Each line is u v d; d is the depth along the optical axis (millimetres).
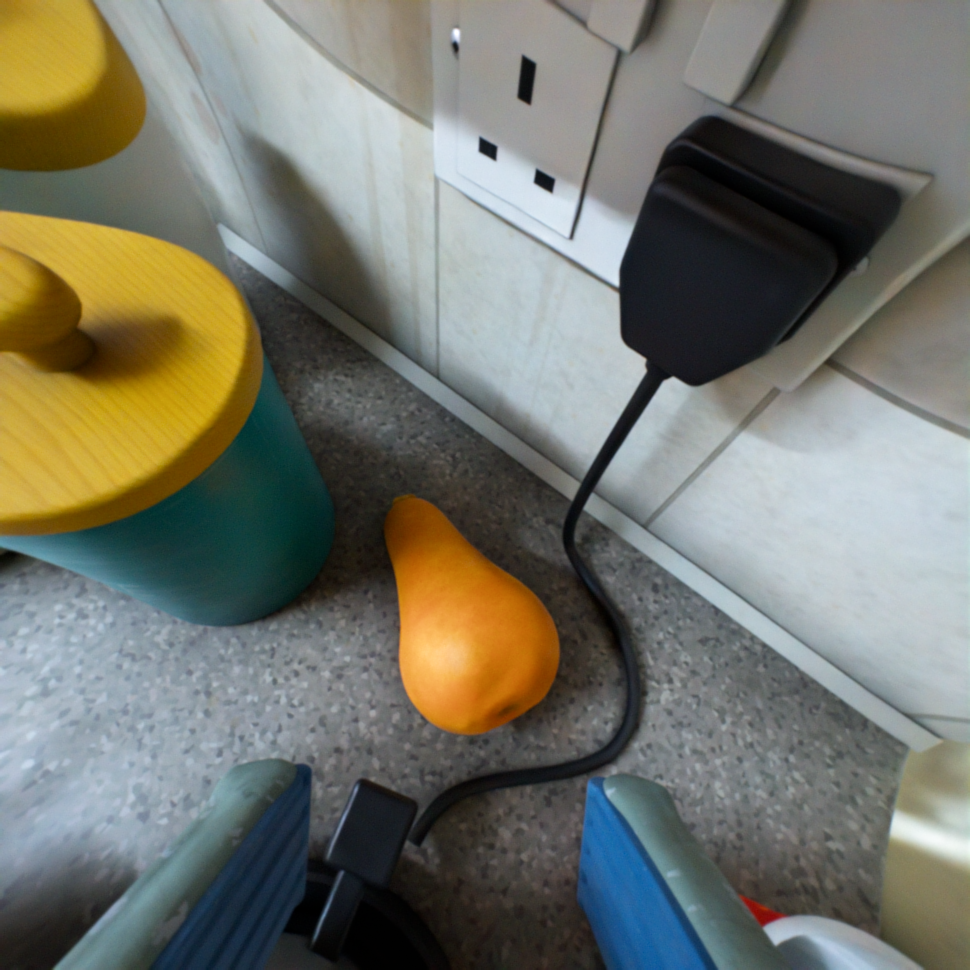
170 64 267
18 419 135
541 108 141
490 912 212
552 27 128
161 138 212
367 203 239
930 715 244
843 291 127
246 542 188
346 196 246
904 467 162
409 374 319
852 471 175
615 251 161
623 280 137
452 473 296
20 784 221
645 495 262
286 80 218
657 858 69
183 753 226
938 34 101
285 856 76
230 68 238
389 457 297
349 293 310
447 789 225
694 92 119
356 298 309
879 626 220
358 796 190
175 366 146
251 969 72
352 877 180
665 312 135
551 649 207
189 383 144
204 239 241
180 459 135
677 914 62
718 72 110
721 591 274
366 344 327
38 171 185
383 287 282
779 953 62
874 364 146
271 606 246
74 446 133
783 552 226
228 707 236
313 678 244
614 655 261
